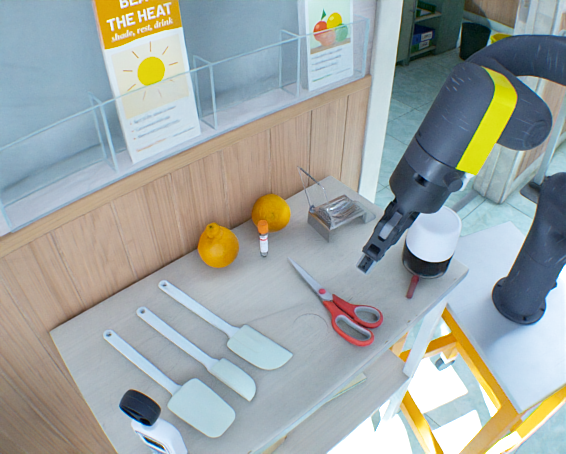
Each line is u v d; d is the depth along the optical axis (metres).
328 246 0.822
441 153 0.485
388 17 0.833
